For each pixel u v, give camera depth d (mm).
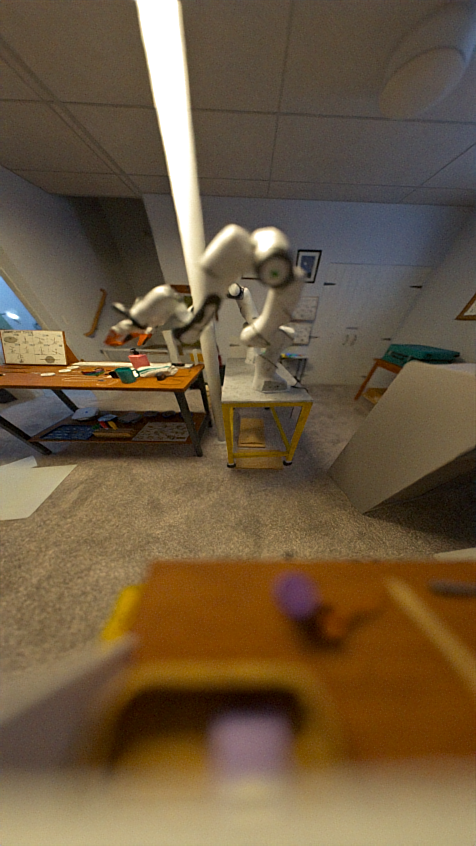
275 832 54
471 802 61
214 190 1551
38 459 1449
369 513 1121
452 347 1819
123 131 1060
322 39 685
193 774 180
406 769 186
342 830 55
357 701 219
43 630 683
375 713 212
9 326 2527
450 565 342
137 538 966
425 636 265
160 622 270
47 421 1935
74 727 165
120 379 985
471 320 1669
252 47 710
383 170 1288
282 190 1527
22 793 127
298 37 681
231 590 303
